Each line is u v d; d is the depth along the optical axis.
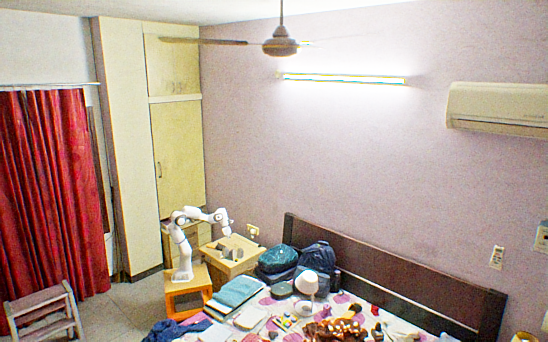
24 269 3.195
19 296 3.202
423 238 2.606
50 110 3.080
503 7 1.977
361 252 2.952
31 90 2.901
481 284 2.379
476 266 2.377
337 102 2.887
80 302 3.673
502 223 2.211
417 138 2.482
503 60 2.029
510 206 2.160
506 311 2.303
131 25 3.392
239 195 4.082
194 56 3.997
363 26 2.588
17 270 3.141
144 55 3.576
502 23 1.996
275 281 3.174
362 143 2.804
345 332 2.396
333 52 2.813
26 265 3.200
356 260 2.996
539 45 1.902
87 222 3.535
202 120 4.290
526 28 1.926
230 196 4.211
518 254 2.184
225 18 3.285
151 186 3.941
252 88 3.557
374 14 2.510
